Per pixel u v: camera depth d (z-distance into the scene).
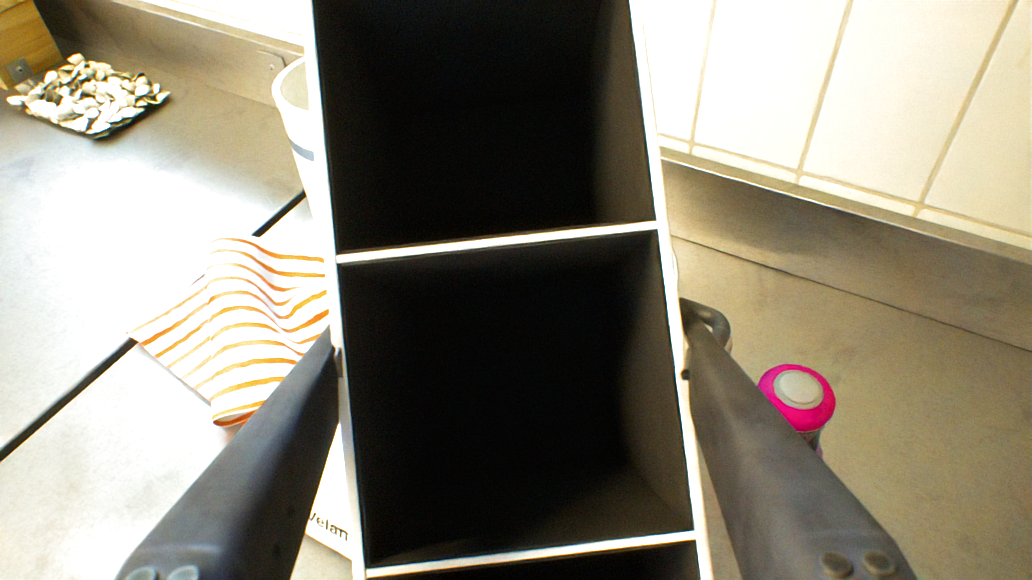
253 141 0.884
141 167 0.855
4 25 0.950
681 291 0.695
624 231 0.173
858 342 0.647
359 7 0.198
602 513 0.191
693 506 0.169
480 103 0.286
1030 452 0.568
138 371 0.649
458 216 0.286
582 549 0.168
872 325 0.660
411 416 0.255
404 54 0.232
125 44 1.006
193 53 0.943
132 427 0.609
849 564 0.104
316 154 0.173
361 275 0.195
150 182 0.835
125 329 0.683
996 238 0.603
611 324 0.266
